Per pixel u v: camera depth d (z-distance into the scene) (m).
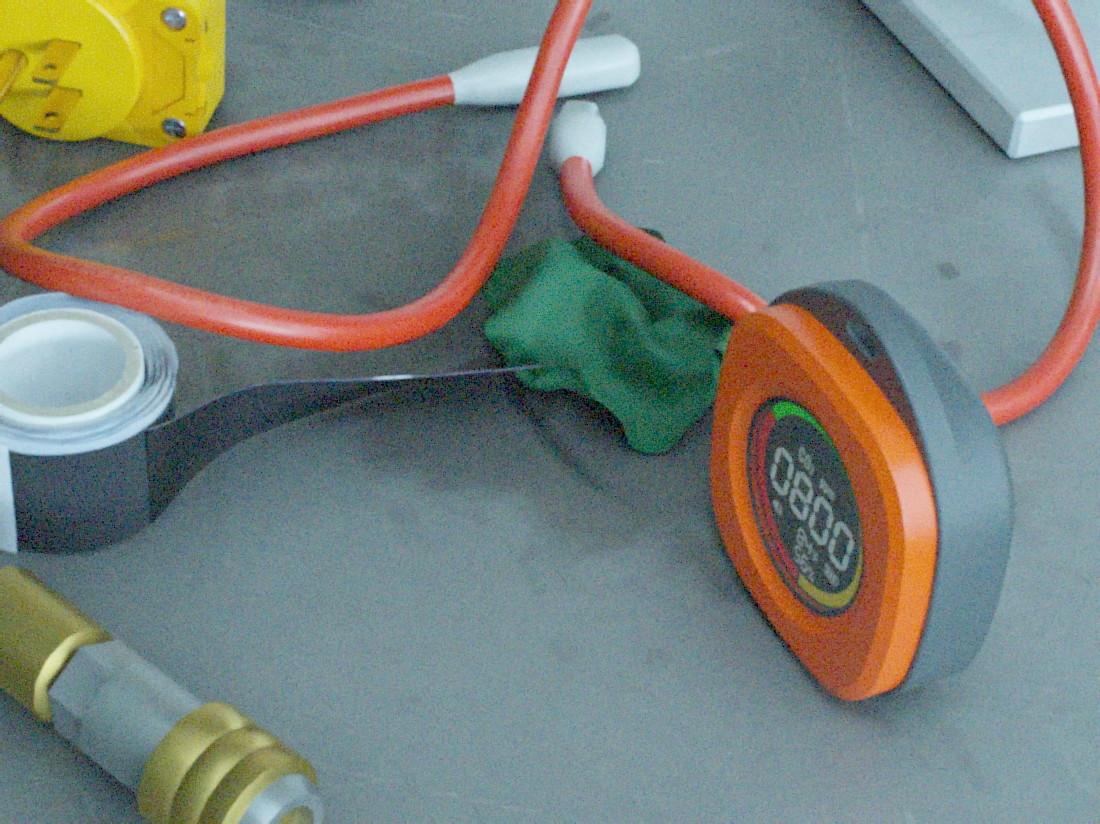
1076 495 0.496
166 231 0.539
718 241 0.551
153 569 0.461
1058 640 0.464
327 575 0.463
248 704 0.438
